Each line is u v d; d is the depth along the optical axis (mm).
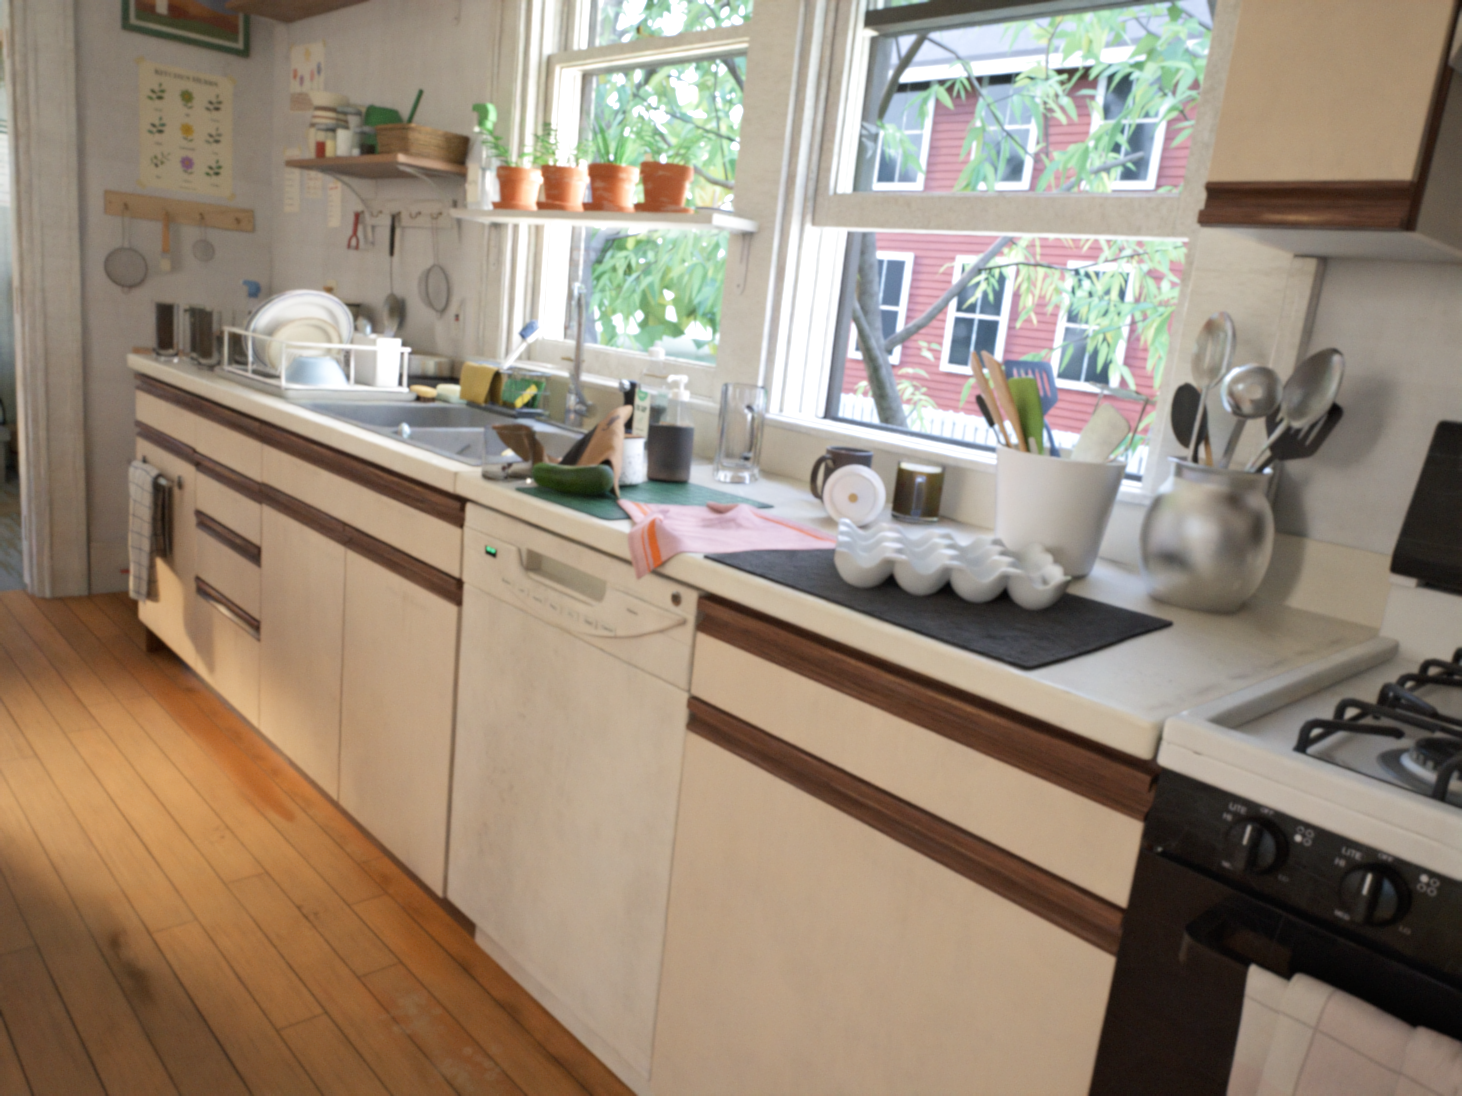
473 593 1848
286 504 2443
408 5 3150
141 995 1831
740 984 1414
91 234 3624
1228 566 1357
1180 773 959
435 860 2014
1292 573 1478
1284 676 1114
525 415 2602
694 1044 1493
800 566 1383
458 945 2064
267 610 2541
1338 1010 795
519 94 2754
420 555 1968
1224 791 932
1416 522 1283
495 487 1729
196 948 1970
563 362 2799
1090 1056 1047
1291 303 1449
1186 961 886
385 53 3272
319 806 2534
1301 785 872
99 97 3550
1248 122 1182
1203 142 1587
